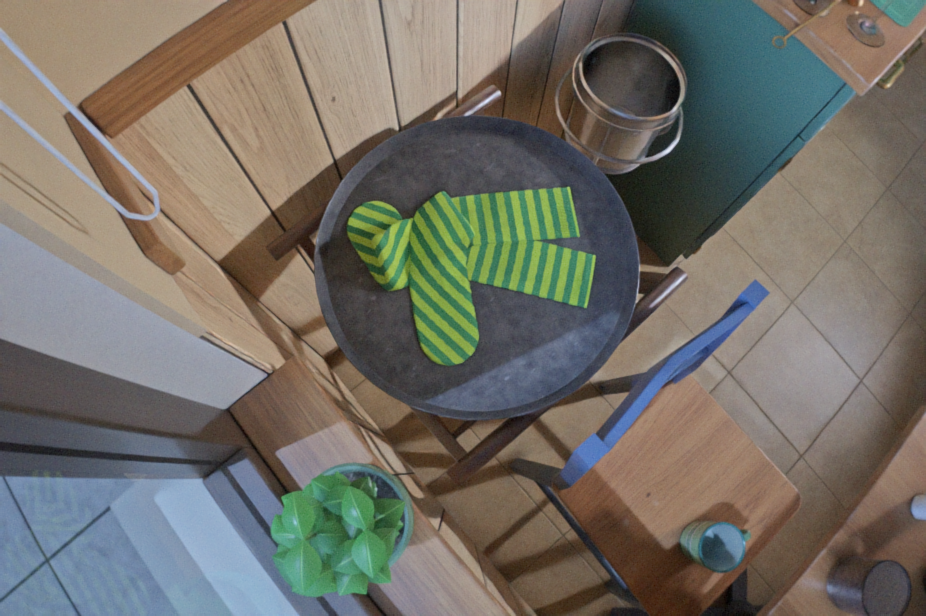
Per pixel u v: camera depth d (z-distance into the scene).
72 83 0.427
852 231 1.669
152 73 0.465
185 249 0.626
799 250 1.647
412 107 0.860
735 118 1.038
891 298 1.603
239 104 0.602
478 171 0.833
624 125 0.884
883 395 1.513
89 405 0.315
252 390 0.602
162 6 0.435
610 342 0.752
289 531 0.340
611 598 1.367
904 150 1.769
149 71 0.461
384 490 0.509
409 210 0.814
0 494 1.421
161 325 0.383
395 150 0.842
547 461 1.471
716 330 0.700
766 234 1.661
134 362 0.392
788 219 1.678
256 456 0.572
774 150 1.006
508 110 1.104
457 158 0.839
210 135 0.607
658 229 1.540
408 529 0.472
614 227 0.808
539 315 0.770
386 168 0.834
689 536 0.937
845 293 1.607
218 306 0.569
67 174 0.341
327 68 0.657
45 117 0.379
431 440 1.487
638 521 0.998
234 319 0.607
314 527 0.411
